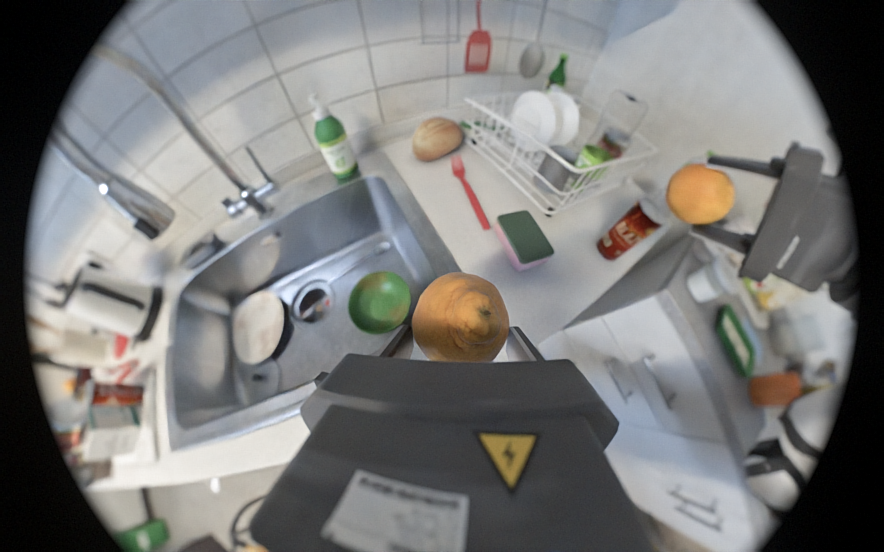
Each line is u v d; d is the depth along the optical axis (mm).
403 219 352
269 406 205
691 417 237
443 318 103
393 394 52
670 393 296
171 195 239
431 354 113
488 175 390
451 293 108
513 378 57
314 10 158
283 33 166
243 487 620
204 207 318
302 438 192
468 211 344
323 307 556
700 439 206
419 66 334
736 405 145
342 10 178
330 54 240
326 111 271
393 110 409
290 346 426
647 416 372
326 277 509
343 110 353
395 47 278
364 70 297
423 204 354
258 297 464
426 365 66
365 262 524
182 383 219
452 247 312
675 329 263
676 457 266
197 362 277
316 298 548
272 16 133
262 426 191
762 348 173
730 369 179
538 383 53
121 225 170
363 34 232
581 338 597
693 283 253
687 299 255
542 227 328
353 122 390
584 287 276
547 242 275
